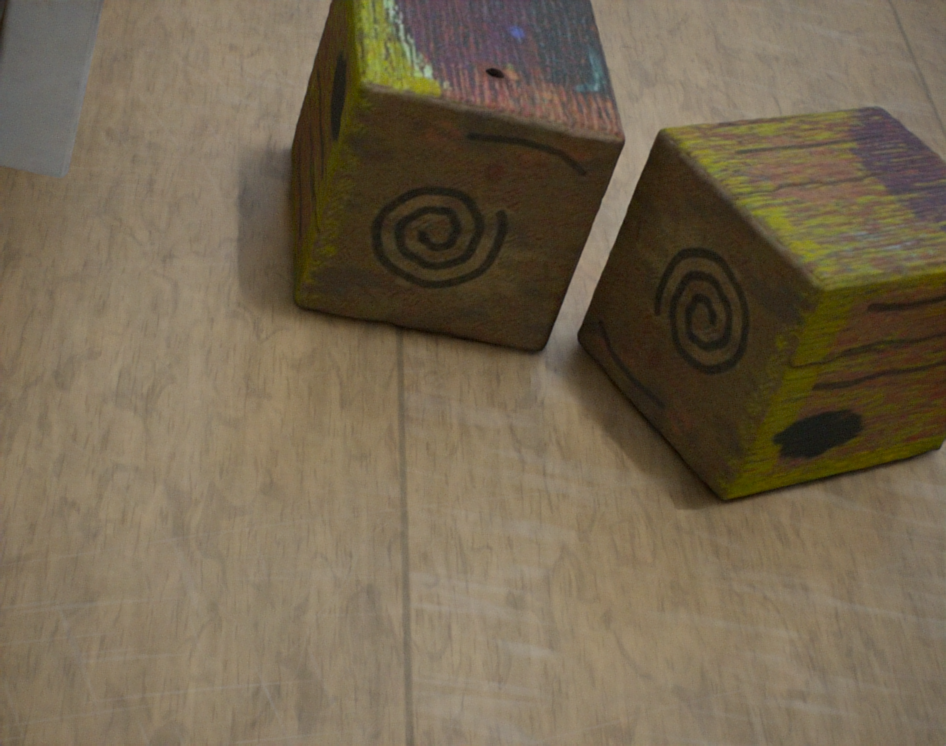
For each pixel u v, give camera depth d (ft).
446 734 1.436
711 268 1.683
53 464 1.536
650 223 1.733
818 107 2.331
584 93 1.720
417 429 1.687
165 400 1.627
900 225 1.692
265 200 1.881
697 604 1.615
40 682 1.371
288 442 1.629
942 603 1.701
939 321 1.712
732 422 1.689
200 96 1.987
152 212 1.818
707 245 1.683
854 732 1.552
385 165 1.681
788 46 2.431
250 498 1.567
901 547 1.744
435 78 1.670
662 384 1.750
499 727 1.455
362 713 1.429
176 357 1.672
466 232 1.726
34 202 1.781
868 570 1.708
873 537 1.744
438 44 1.715
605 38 2.317
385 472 1.634
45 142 1.438
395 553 1.564
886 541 1.745
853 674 1.603
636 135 2.165
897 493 1.803
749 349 1.662
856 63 2.446
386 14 1.730
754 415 1.668
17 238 1.735
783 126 1.769
